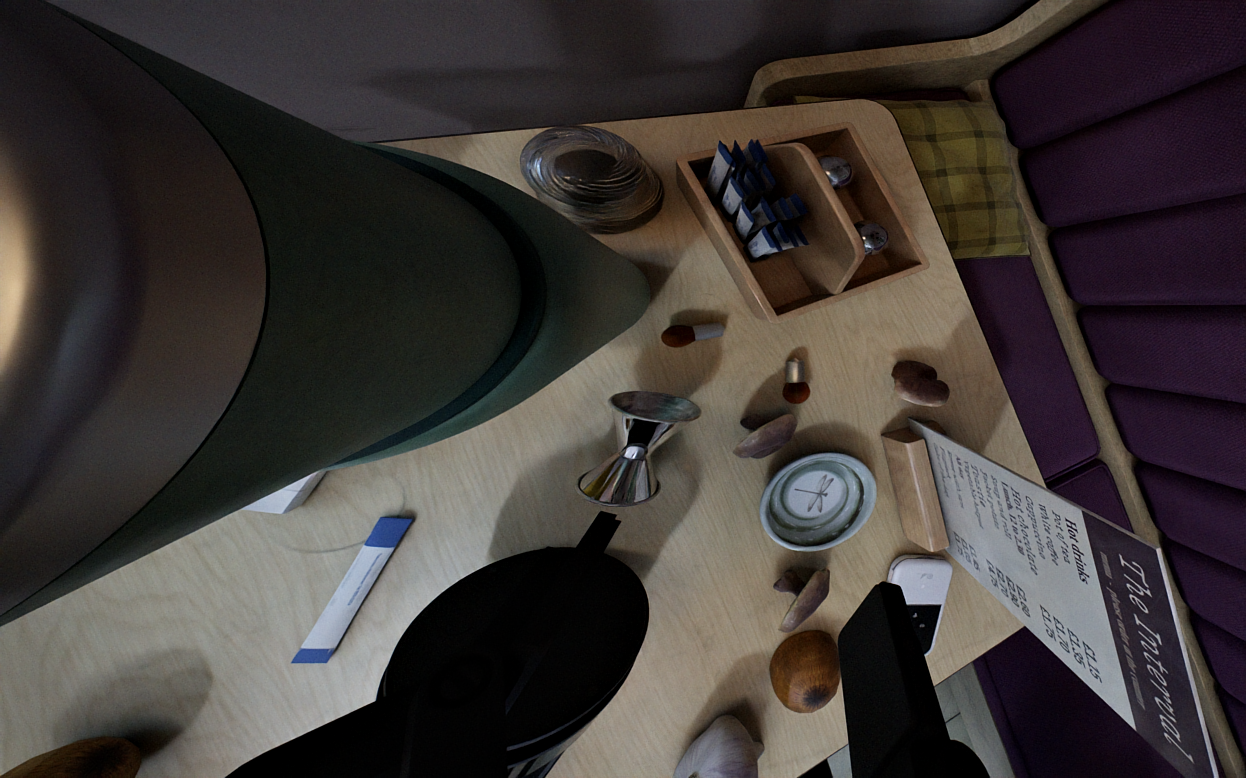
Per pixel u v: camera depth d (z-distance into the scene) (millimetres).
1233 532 685
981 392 418
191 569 238
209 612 238
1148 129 604
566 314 92
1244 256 564
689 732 306
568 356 101
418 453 275
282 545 250
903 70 708
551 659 219
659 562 312
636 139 340
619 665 224
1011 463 420
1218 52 519
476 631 223
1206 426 663
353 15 445
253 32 440
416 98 615
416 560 269
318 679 249
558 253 92
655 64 658
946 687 1142
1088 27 627
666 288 335
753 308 333
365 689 255
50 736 216
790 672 311
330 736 66
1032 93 735
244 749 237
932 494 351
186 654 234
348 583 253
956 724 1139
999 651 711
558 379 305
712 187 305
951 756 92
